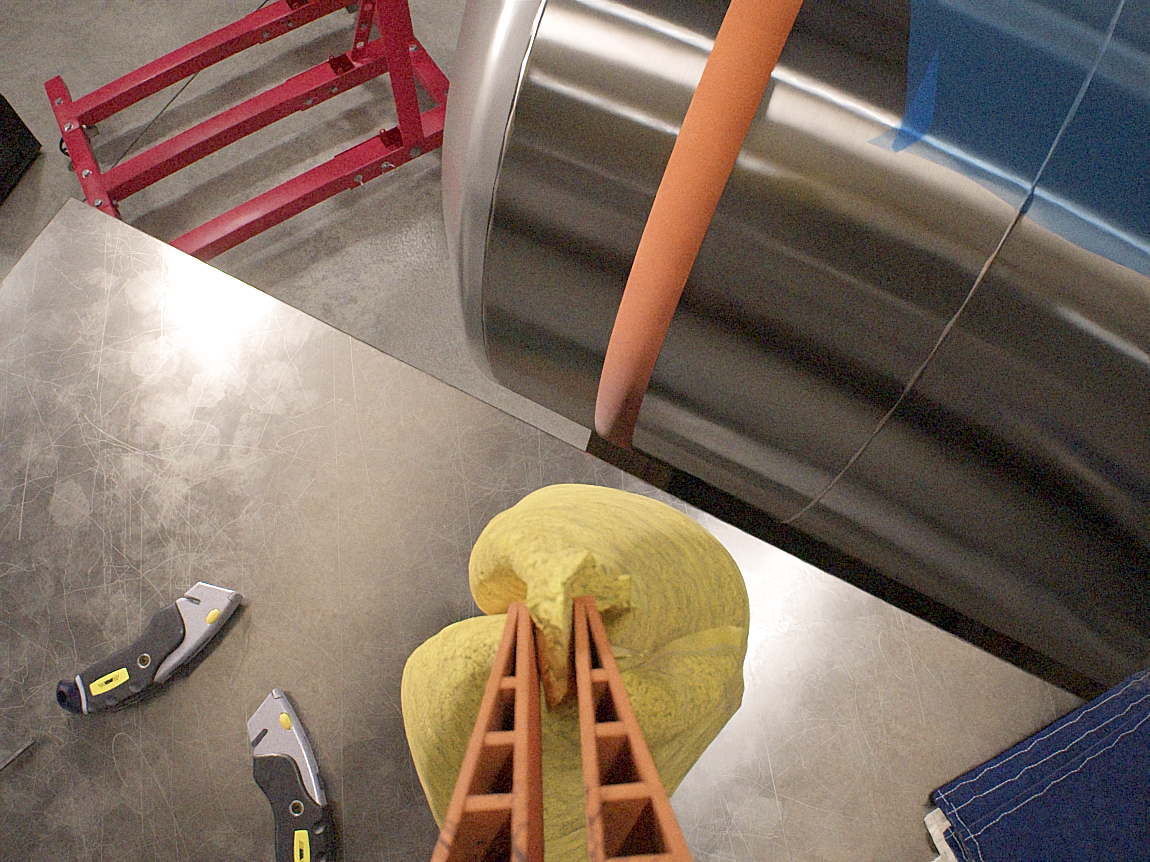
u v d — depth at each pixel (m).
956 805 0.544
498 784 0.131
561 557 0.166
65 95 1.759
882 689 0.594
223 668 0.587
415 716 0.274
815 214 0.599
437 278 1.740
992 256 0.563
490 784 0.129
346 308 1.710
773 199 0.606
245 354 0.679
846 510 0.810
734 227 0.630
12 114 1.709
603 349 0.783
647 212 0.653
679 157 0.614
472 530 0.630
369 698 0.584
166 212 1.793
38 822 0.540
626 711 0.129
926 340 0.617
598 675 0.137
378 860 0.544
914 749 0.578
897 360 0.638
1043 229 0.543
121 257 0.712
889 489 0.742
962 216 0.560
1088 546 0.670
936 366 0.626
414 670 0.276
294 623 0.601
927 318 0.607
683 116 0.600
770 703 0.589
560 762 0.208
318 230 1.779
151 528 0.623
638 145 0.624
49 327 0.685
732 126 0.588
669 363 0.754
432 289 1.731
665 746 0.244
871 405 0.677
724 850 0.552
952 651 0.604
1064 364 0.580
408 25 1.772
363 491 0.639
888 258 0.595
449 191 0.793
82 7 2.047
